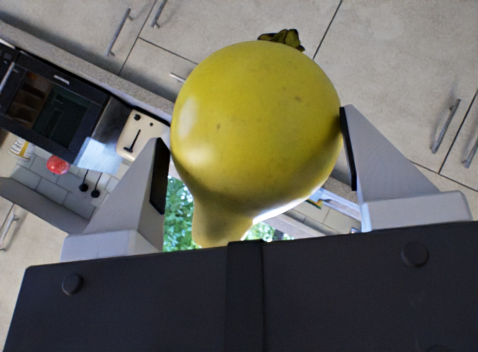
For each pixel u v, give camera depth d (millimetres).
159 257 121
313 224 1776
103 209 161
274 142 151
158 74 1312
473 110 1192
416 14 1238
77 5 1367
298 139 154
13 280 1562
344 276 104
